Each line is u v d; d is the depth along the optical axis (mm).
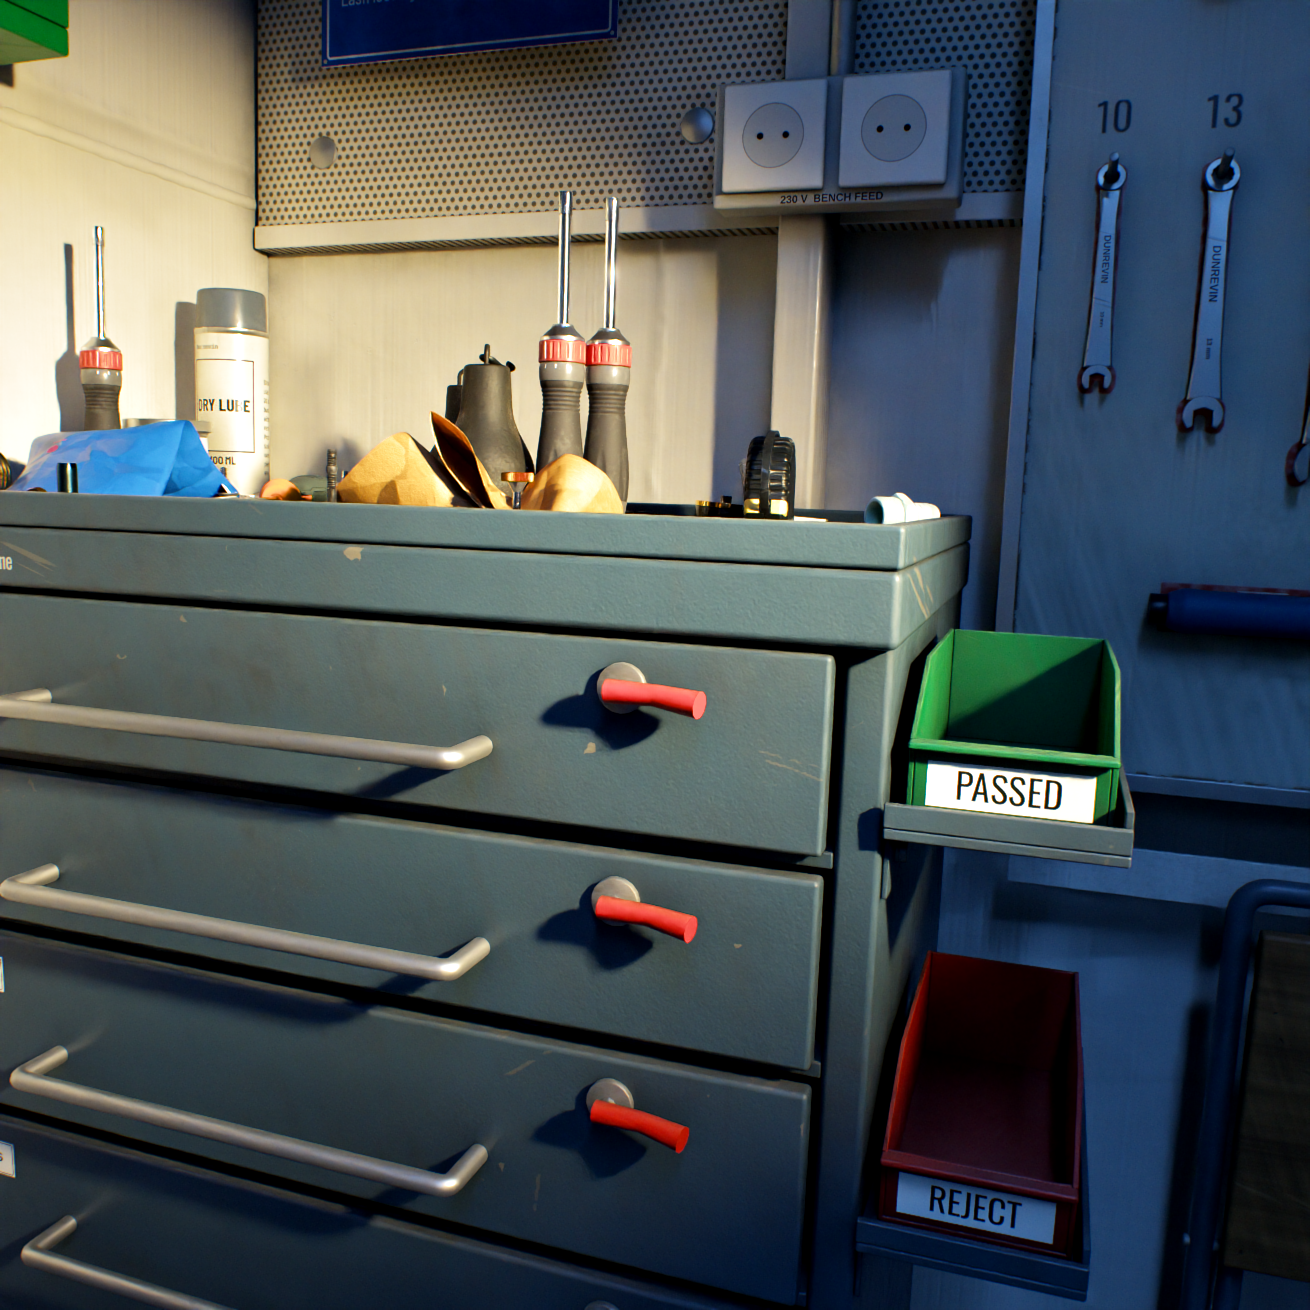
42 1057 741
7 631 728
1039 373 915
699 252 1094
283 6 1167
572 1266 660
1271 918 1005
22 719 733
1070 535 923
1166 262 877
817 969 594
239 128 1179
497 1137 658
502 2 1050
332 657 654
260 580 661
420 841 650
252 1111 712
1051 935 1067
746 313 1087
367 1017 676
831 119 940
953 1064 792
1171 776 920
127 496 685
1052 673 754
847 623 558
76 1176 767
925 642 714
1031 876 996
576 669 608
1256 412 870
